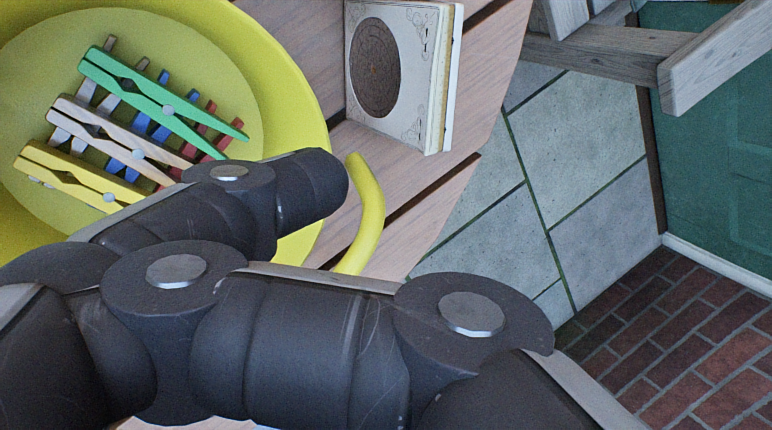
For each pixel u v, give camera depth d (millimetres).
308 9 236
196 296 51
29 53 195
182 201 70
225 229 72
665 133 1428
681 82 510
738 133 1225
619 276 1740
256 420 51
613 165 1473
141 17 205
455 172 320
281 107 214
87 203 208
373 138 280
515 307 52
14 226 206
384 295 52
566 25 655
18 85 198
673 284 1641
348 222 297
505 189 1329
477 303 51
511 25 287
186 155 225
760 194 1291
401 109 218
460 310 50
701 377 1400
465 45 279
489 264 1429
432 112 201
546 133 1304
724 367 1395
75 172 201
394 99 221
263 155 251
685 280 1631
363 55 235
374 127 241
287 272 56
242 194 78
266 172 86
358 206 295
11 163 208
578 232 1538
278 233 89
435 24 188
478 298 52
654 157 1531
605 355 1574
